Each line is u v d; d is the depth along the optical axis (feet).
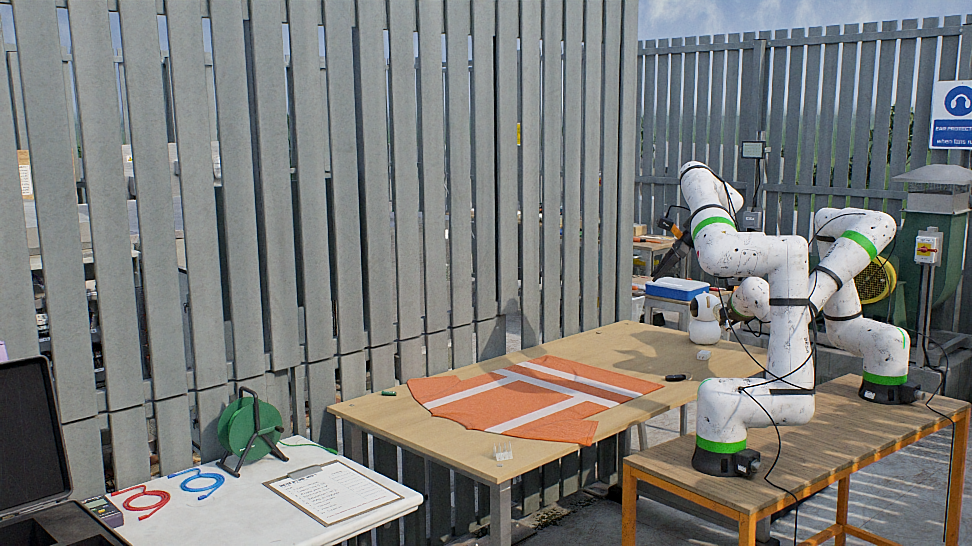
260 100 8.057
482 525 10.919
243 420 7.790
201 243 7.835
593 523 11.946
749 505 7.229
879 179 18.589
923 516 12.094
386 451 9.667
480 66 9.901
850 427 8.927
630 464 8.148
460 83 9.725
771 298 7.871
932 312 17.126
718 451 7.771
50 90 6.816
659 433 15.154
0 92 6.582
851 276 9.119
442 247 9.854
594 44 11.225
